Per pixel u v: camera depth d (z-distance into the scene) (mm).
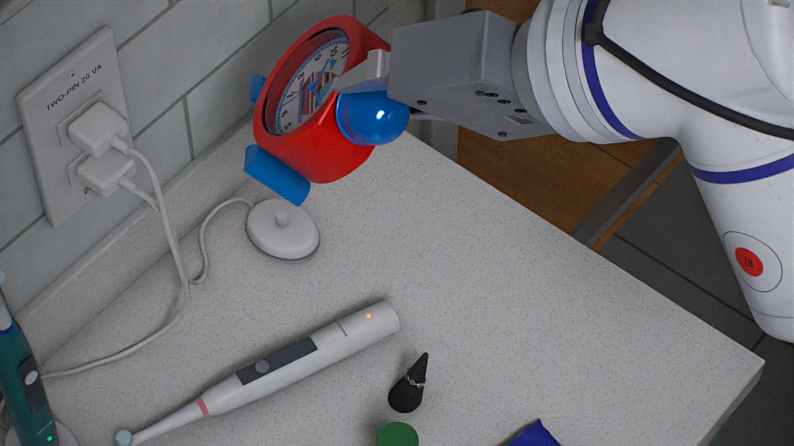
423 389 1346
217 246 1440
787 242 987
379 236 1449
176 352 1379
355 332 1361
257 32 1377
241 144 1437
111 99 1245
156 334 1373
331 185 1480
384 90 1137
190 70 1327
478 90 1047
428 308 1407
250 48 1382
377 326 1368
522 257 1439
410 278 1424
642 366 1378
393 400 1348
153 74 1289
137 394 1355
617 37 977
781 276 1000
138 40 1249
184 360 1374
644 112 987
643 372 1374
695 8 946
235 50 1365
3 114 1167
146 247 1402
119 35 1227
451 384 1365
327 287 1418
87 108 1223
